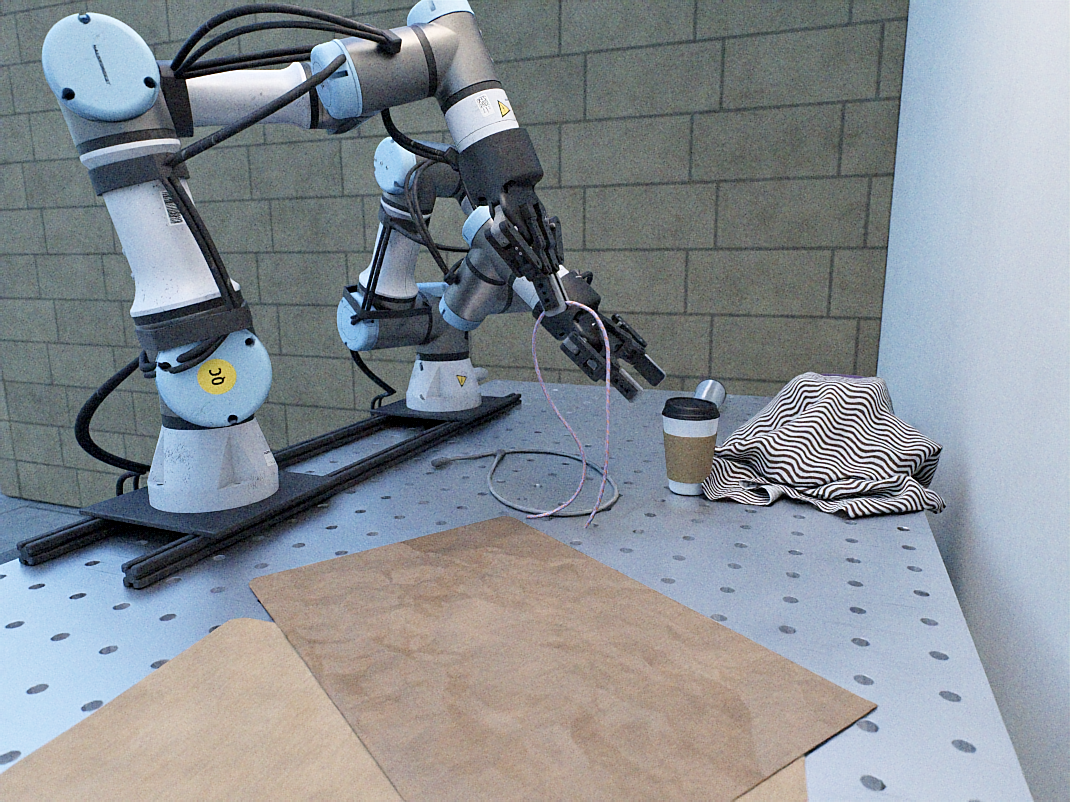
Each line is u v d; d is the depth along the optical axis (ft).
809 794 1.227
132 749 1.337
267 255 9.207
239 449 2.423
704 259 7.294
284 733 1.385
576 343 2.651
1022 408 2.165
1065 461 1.779
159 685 1.541
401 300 3.520
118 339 10.416
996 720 1.420
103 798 1.211
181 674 1.582
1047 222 2.050
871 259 6.755
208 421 1.972
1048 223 2.041
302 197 8.859
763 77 6.797
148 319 1.931
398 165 3.154
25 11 9.897
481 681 1.545
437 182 3.297
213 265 1.895
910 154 5.455
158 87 1.849
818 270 6.935
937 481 3.445
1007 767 1.290
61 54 1.701
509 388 5.019
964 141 3.363
